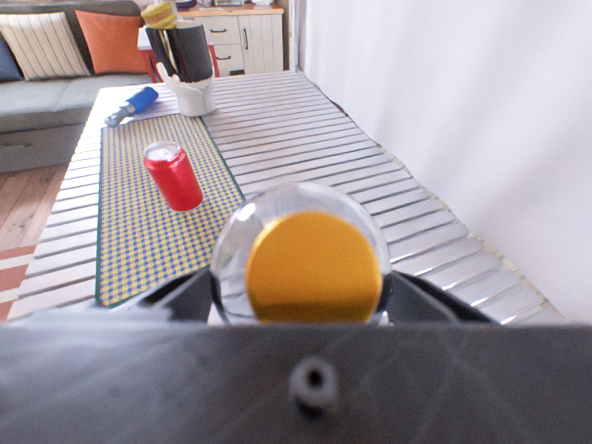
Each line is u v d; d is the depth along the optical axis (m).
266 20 1.943
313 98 0.808
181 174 0.381
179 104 0.686
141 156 0.559
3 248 1.295
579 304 0.318
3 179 1.665
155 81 1.382
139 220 0.430
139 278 0.356
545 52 0.291
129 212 0.442
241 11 1.839
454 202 0.462
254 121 0.691
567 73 0.275
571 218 0.310
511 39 0.313
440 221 0.451
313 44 0.822
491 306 0.344
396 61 0.499
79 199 0.466
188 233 0.413
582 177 0.290
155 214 0.440
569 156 0.293
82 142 0.597
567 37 0.270
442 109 0.431
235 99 0.788
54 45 1.648
